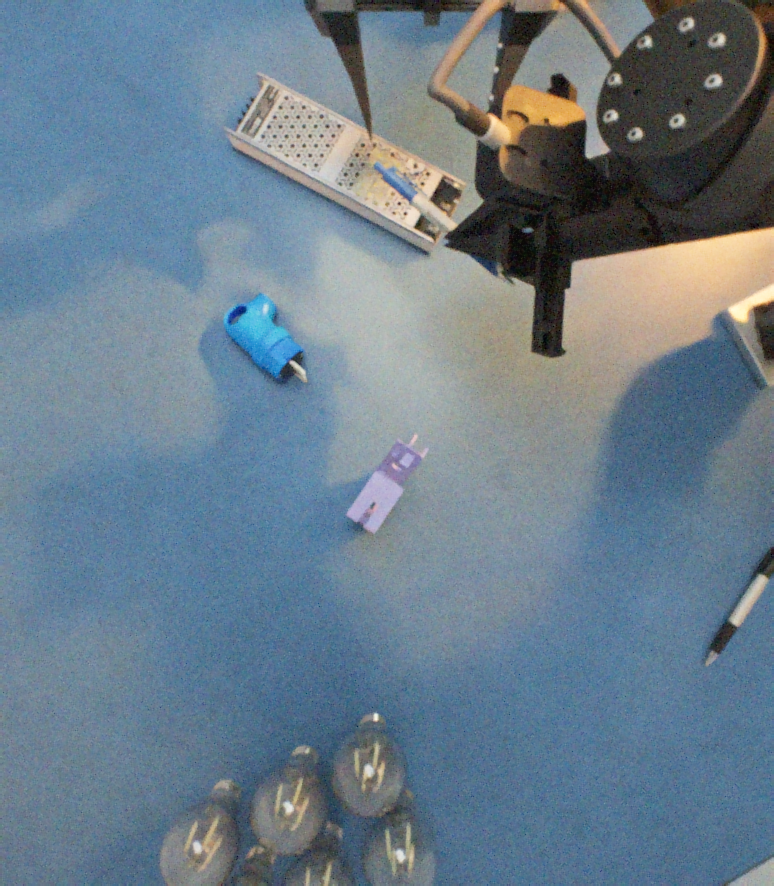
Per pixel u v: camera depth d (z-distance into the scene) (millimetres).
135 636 494
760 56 183
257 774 488
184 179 516
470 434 506
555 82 327
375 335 510
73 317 508
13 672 491
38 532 498
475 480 503
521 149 245
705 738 493
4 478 500
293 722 491
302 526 500
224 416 505
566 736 492
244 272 512
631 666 496
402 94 522
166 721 490
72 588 495
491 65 524
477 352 510
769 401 509
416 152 519
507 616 497
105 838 484
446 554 500
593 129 522
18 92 519
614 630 497
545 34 526
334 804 487
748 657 497
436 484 503
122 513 499
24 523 498
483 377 508
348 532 500
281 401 506
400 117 521
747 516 504
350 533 500
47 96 519
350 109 521
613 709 494
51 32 523
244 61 523
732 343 512
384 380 508
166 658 493
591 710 493
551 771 490
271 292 511
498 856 486
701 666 496
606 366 510
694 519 503
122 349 507
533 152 245
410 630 496
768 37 210
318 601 497
